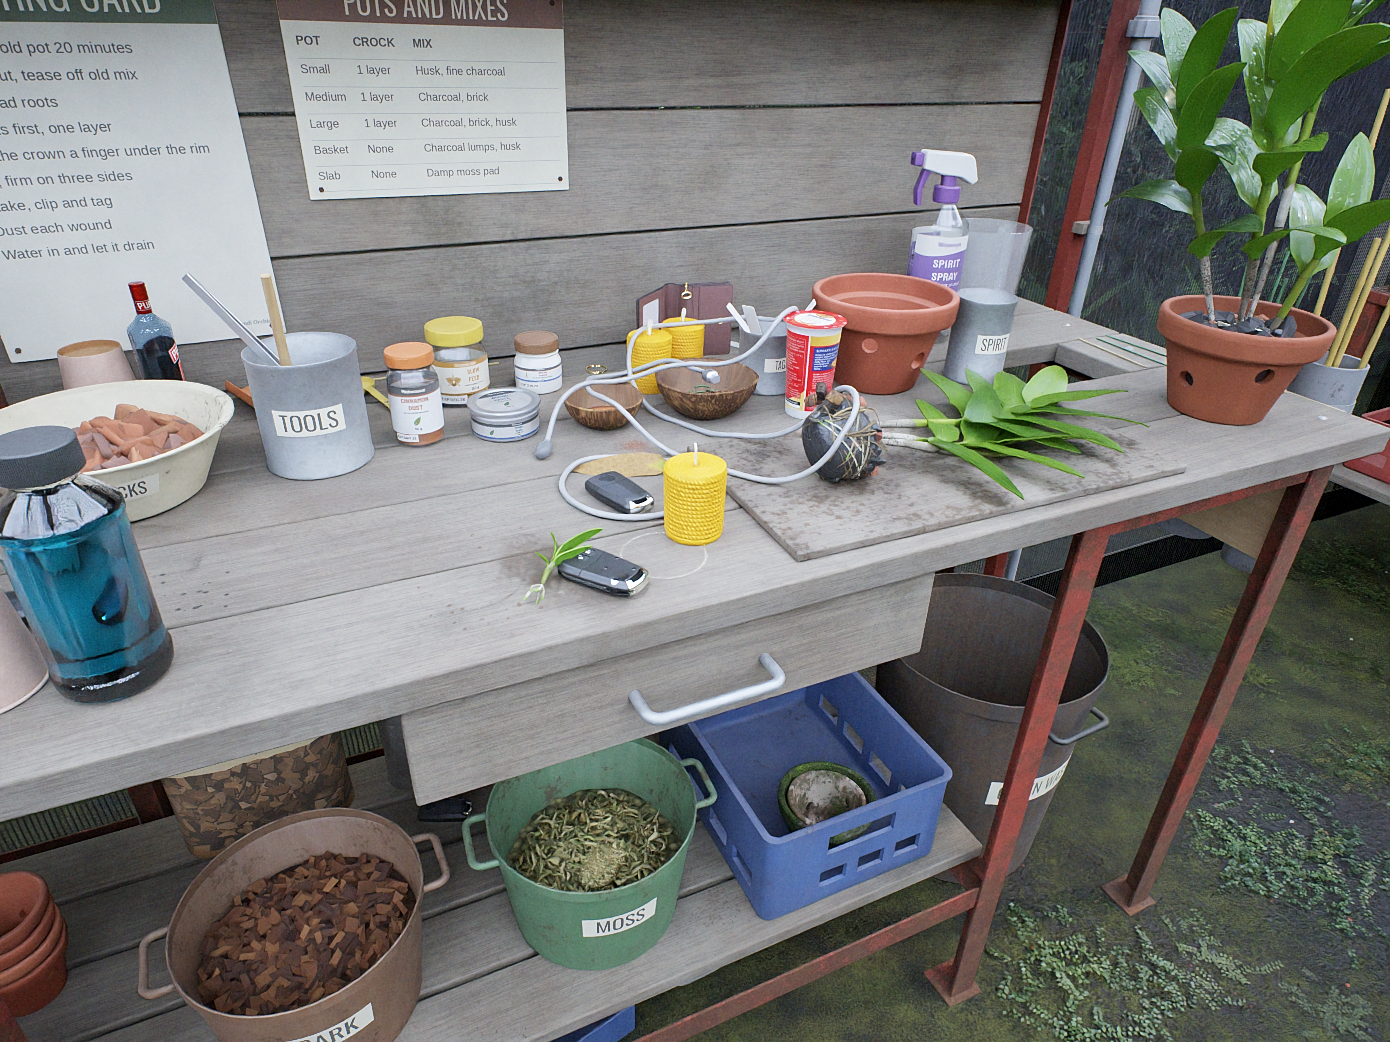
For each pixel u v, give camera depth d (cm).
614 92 105.3
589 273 114.3
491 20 95.9
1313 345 92.2
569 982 101.9
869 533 75.4
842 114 119.2
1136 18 137.6
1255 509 117.5
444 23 94.1
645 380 104.2
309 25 89.2
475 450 90.4
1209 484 89.5
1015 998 129.1
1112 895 144.5
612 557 69.9
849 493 81.8
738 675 74.1
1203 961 134.9
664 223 115.6
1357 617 216.2
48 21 80.7
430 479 84.5
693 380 103.8
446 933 107.0
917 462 88.0
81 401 84.1
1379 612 218.3
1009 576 189.0
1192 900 144.4
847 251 129.7
